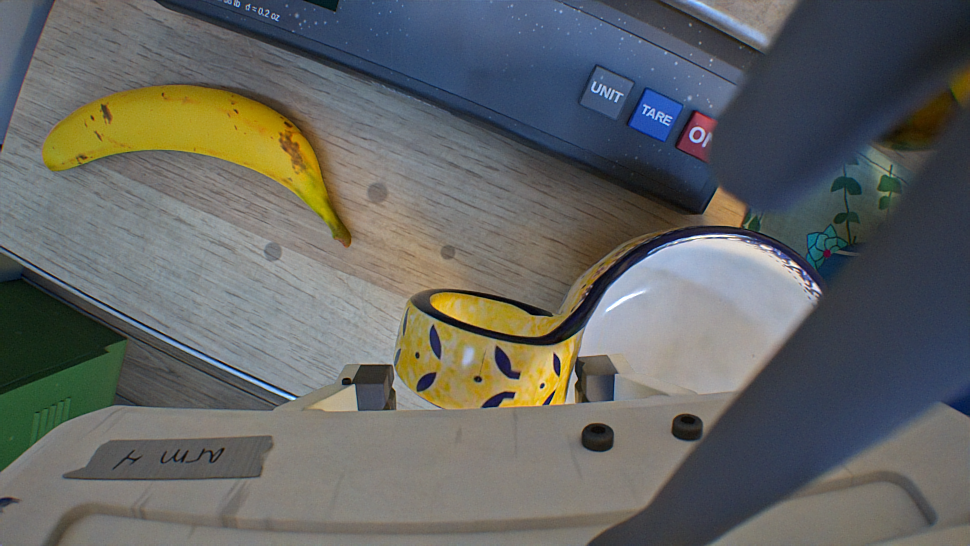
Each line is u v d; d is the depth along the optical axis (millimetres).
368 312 255
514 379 131
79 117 220
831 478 76
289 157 229
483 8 203
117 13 242
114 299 252
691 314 247
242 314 254
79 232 249
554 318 183
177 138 225
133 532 71
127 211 249
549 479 84
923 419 85
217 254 252
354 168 250
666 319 247
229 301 253
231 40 245
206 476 83
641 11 197
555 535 74
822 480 76
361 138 250
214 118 221
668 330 247
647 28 198
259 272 253
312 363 256
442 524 75
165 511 74
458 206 253
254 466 87
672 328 247
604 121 216
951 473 69
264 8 212
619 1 197
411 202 252
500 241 254
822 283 174
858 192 256
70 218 248
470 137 251
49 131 245
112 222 249
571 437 96
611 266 176
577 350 151
